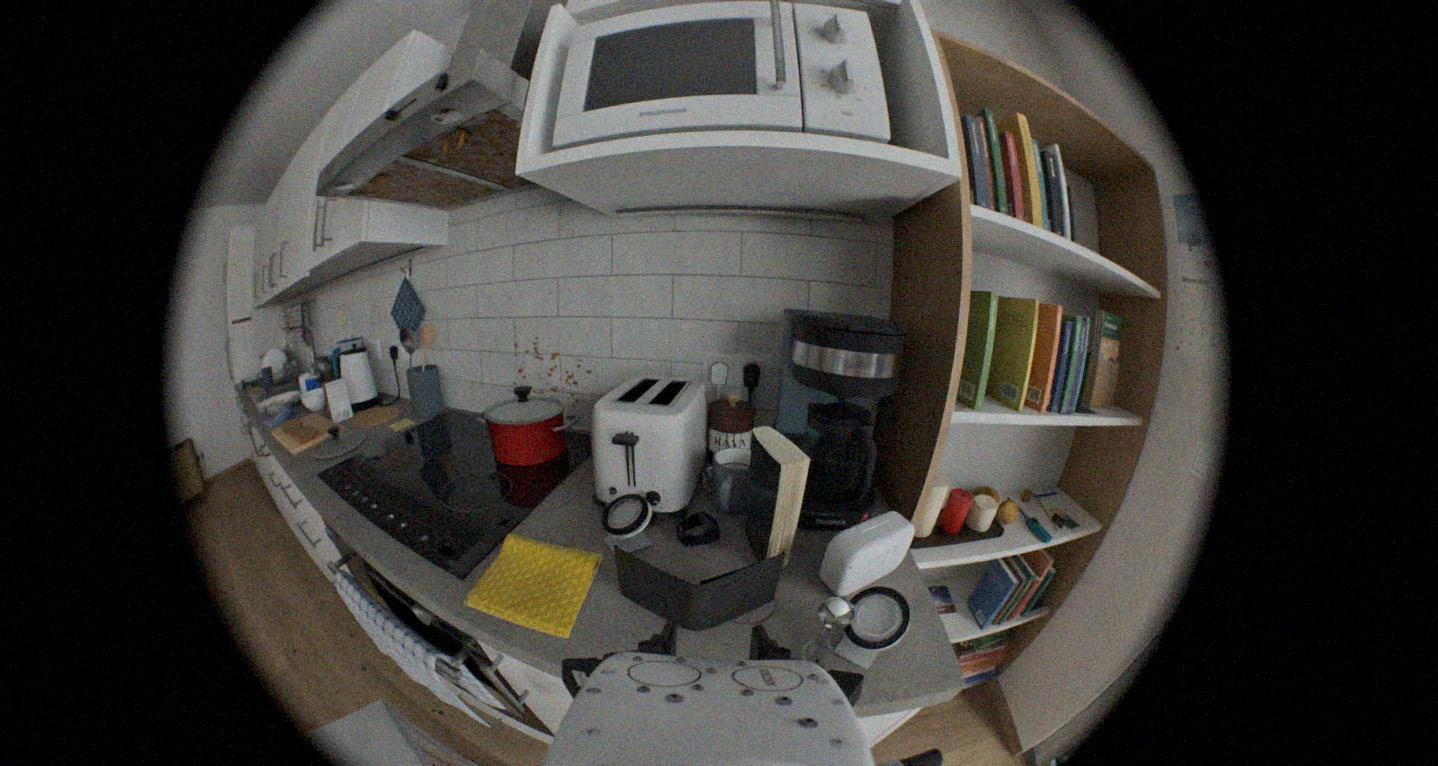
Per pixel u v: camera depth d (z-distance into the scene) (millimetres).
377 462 550
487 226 791
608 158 371
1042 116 310
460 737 453
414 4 392
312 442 532
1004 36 346
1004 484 682
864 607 281
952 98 300
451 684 517
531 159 376
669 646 149
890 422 635
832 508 488
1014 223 345
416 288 891
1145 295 287
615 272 762
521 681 335
